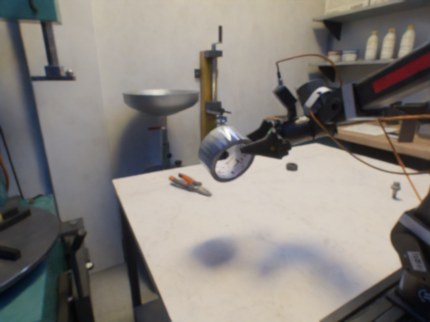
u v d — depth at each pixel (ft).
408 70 1.157
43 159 4.488
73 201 4.740
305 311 1.414
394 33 5.845
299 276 1.664
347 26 6.759
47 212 3.282
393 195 2.700
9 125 4.123
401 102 5.413
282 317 1.379
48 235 2.808
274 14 6.120
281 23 6.289
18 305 2.252
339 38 6.909
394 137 4.407
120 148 5.121
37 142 4.377
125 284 5.035
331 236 2.079
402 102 5.906
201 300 1.486
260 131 1.971
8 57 3.903
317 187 2.993
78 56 4.190
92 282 5.077
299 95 1.813
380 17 6.047
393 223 2.257
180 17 5.041
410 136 4.090
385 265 1.757
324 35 7.125
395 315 1.247
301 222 2.282
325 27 7.065
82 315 3.226
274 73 6.584
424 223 1.157
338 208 2.518
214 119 5.777
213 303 1.466
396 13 5.756
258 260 1.813
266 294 1.527
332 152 4.345
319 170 3.527
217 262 1.794
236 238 2.062
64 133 4.378
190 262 1.794
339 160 3.937
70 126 4.397
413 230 1.195
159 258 1.831
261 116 6.736
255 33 5.993
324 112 1.590
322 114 1.607
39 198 4.215
